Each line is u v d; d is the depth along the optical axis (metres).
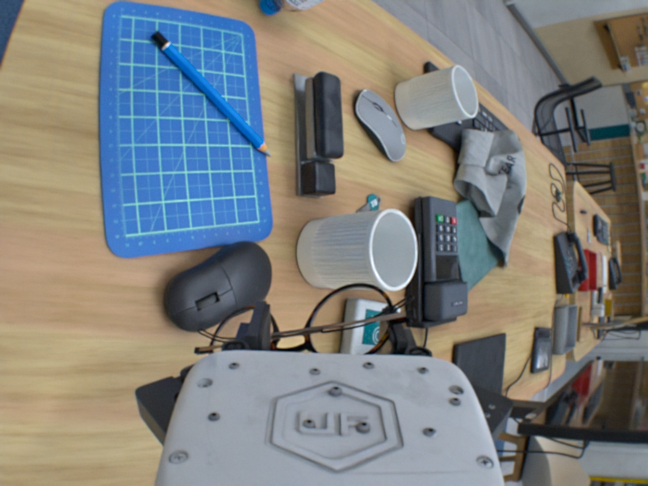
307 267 0.461
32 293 0.280
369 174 0.566
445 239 0.608
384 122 0.557
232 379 0.136
